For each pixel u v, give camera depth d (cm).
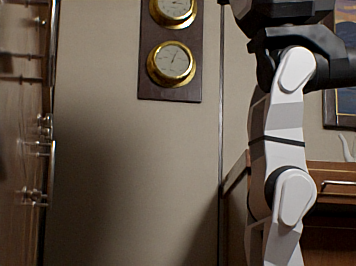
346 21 362.2
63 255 323.5
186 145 341.0
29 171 190.0
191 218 333.4
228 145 343.2
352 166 281.3
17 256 162.6
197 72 348.3
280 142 235.0
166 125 342.2
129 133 339.4
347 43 359.5
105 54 346.9
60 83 341.3
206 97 347.4
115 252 326.2
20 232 168.0
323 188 278.0
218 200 337.5
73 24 348.7
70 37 347.0
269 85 242.2
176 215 333.0
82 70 343.9
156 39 349.9
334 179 279.3
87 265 323.6
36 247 269.1
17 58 128.6
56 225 326.2
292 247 225.6
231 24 357.3
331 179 279.2
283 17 245.1
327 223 291.8
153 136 340.3
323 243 289.8
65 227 326.4
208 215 334.5
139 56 348.5
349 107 351.9
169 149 339.7
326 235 290.6
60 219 327.0
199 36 352.6
